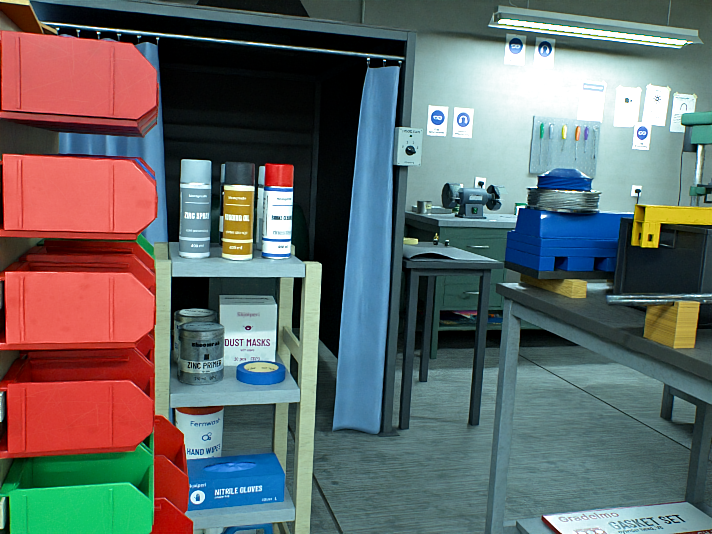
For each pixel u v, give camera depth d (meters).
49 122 0.576
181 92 4.493
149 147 2.718
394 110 2.976
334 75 4.299
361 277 3.157
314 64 4.153
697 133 5.312
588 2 5.254
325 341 4.504
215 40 2.783
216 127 4.585
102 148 2.727
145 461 0.712
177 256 1.526
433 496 2.650
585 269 1.889
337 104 4.274
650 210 1.604
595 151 5.443
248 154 4.667
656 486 2.839
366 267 3.145
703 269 1.512
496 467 2.068
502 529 2.106
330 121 4.440
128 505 0.614
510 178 5.301
